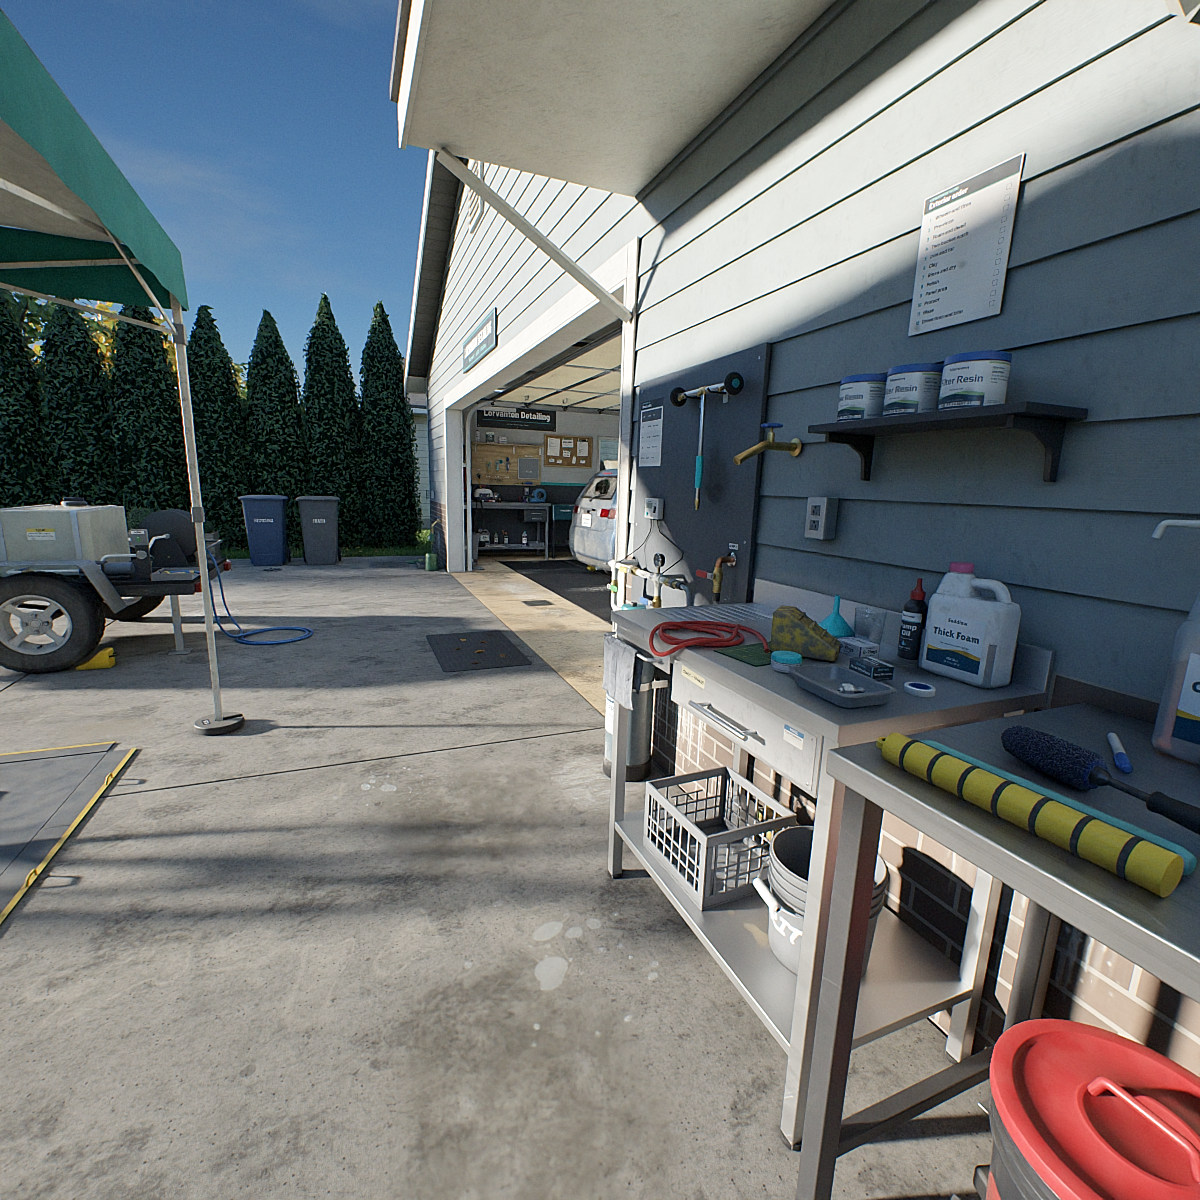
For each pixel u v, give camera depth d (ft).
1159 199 3.121
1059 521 3.658
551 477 33.228
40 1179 3.427
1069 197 3.514
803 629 4.244
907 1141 3.766
